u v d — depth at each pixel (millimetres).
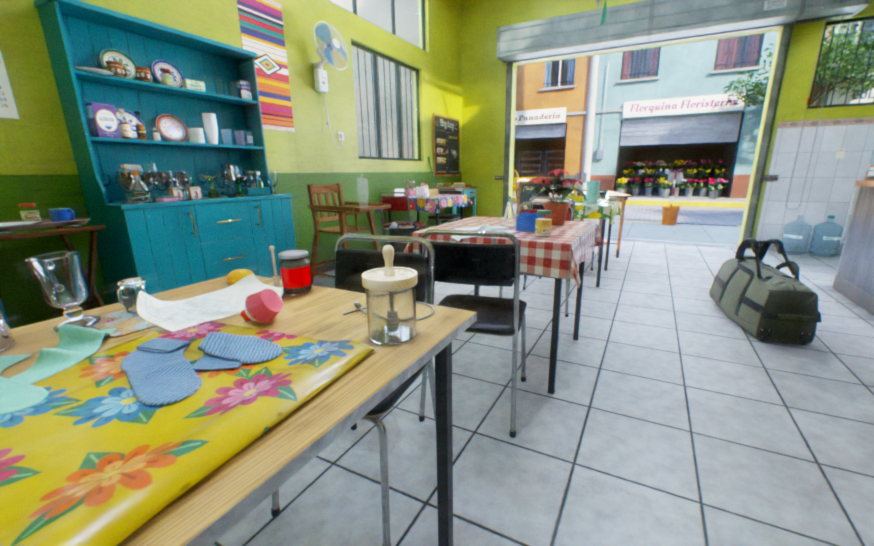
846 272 3309
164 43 2635
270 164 3486
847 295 3241
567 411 1750
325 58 3735
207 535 340
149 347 663
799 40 4621
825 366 2129
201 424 464
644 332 2594
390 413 1746
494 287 3628
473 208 6779
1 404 512
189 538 329
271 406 482
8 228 1792
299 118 3710
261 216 2979
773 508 1241
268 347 668
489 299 1855
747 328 2531
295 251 990
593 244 2230
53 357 627
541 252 1702
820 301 3171
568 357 2256
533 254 1721
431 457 1475
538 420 1689
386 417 1718
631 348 2363
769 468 1407
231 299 945
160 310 866
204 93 2730
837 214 4827
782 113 4841
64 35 2064
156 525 340
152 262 2351
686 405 1787
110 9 2377
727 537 1144
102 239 2381
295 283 961
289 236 3234
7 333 691
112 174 2462
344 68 3794
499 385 1967
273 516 1221
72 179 2308
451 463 928
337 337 726
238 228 2822
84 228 1981
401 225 4177
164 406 509
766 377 2021
